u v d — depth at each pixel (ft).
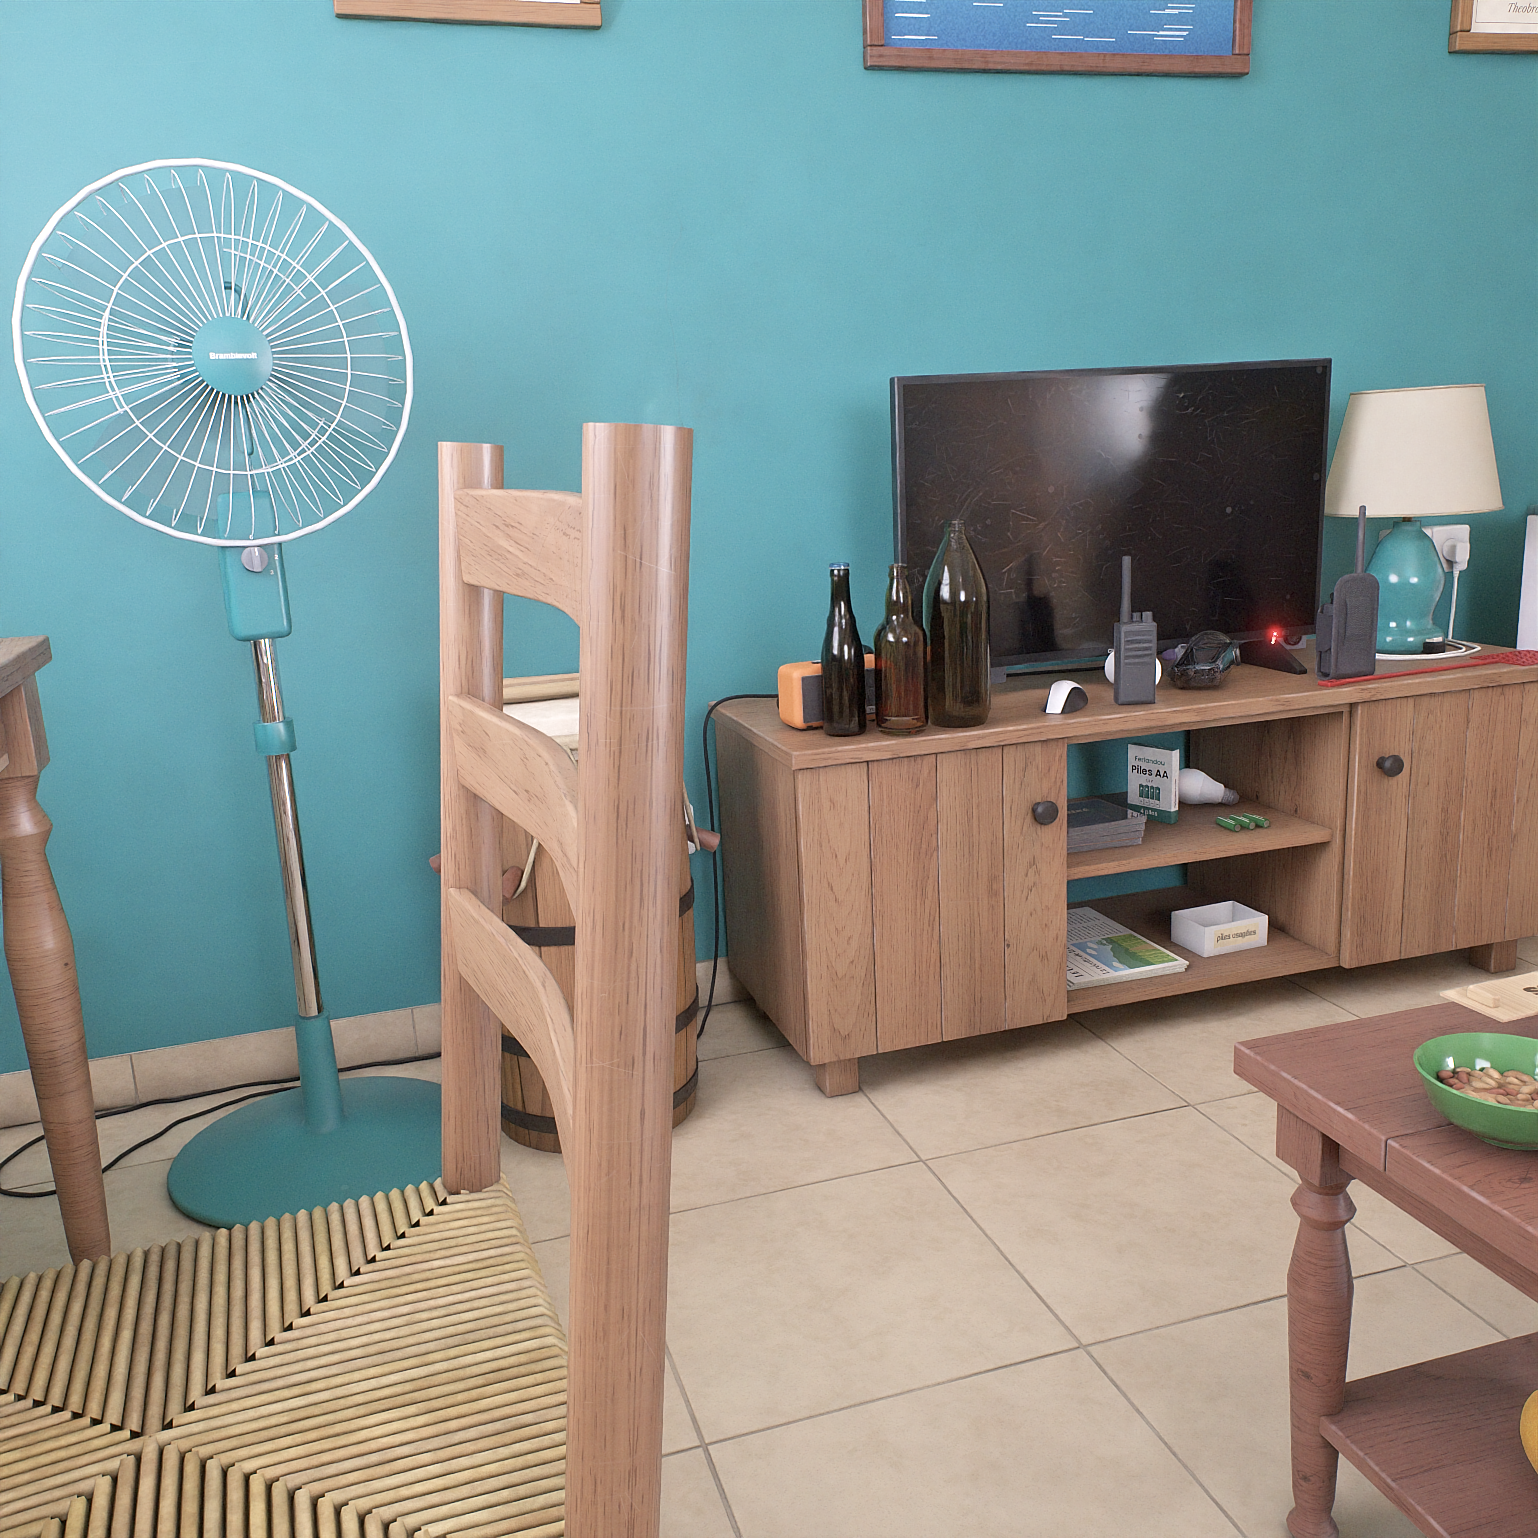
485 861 2.792
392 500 6.566
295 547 6.481
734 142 6.704
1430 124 7.816
